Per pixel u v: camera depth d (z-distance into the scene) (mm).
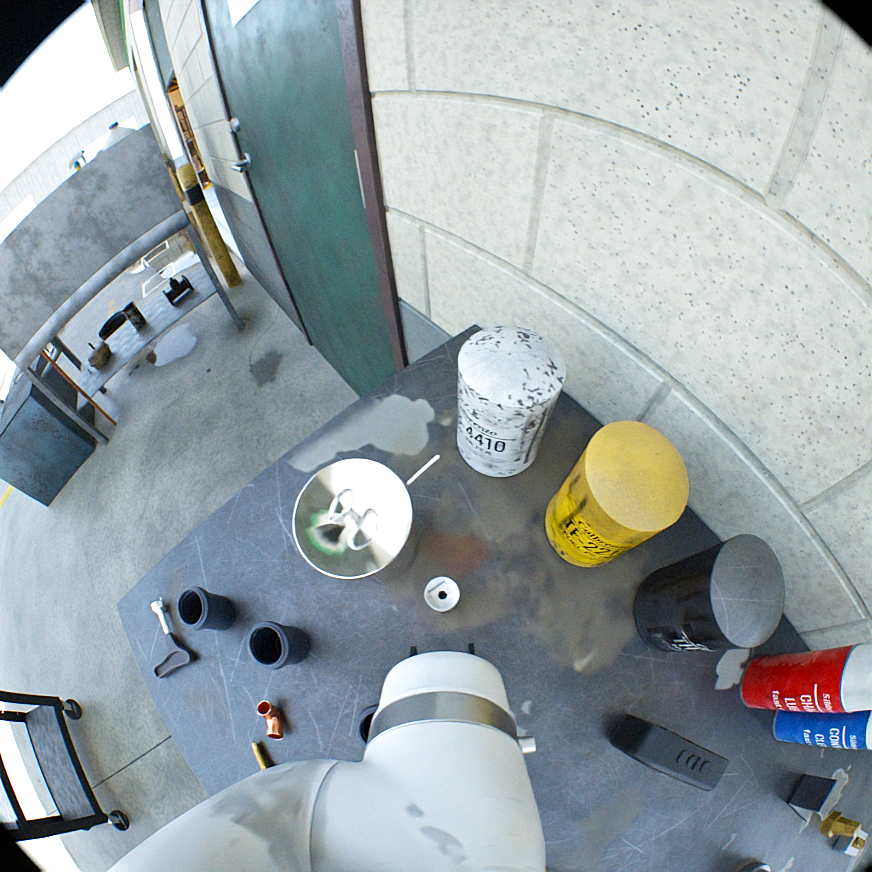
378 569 279
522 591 337
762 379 217
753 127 98
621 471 233
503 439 321
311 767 96
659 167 177
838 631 218
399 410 438
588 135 198
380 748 113
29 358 779
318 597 334
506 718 138
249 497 385
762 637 177
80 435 1314
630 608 323
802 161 87
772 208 131
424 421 430
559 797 231
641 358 326
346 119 372
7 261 433
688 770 172
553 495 384
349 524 303
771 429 232
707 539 352
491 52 178
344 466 323
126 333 1461
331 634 316
